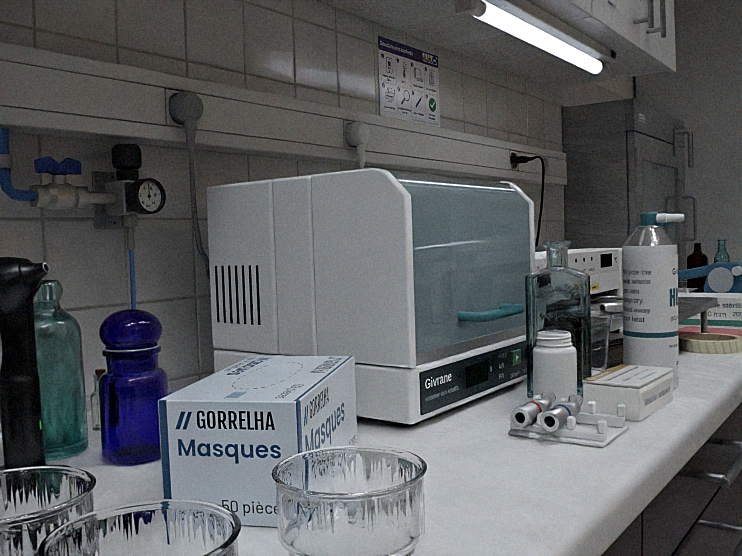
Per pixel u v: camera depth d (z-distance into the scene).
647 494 0.594
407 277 0.707
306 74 1.169
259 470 0.487
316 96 1.189
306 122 1.096
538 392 0.785
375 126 1.237
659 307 0.852
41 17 0.809
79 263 0.850
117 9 0.888
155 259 0.937
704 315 1.246
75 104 0.791
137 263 0.915
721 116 2.393
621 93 2.464
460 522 0.487
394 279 0.716
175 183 0.962
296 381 0.550
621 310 1.058
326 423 0.555
